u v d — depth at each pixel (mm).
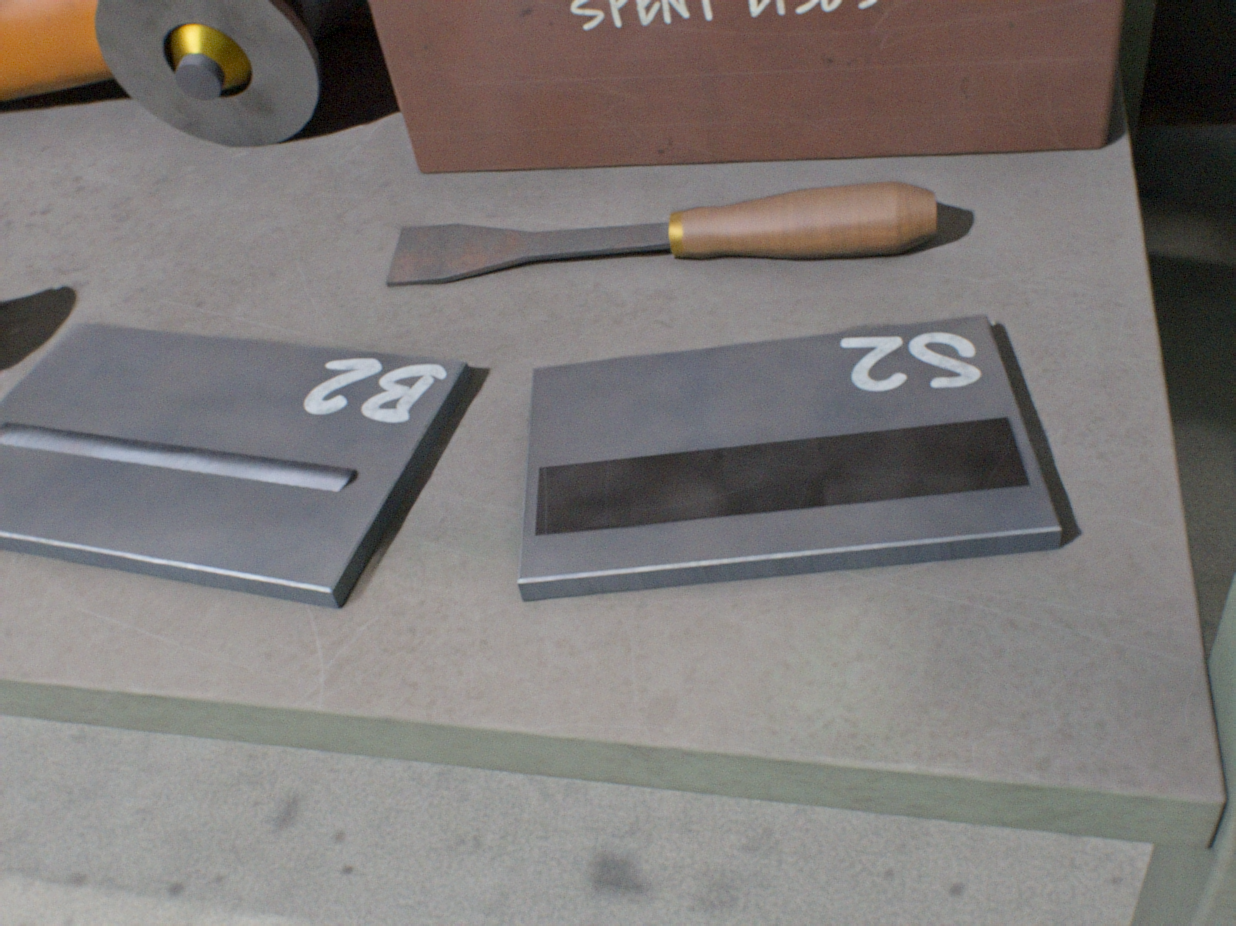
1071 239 467
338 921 559
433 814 591
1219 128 895
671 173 543
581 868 559
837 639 353
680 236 483
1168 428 392
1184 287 778
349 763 619
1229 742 304
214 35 567
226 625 393
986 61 487
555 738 347
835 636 354
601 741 343
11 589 419
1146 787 307
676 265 494
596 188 544
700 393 422
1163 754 313
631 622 369
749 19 493
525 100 537
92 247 574
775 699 342
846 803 338
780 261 485
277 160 606
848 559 366
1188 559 355
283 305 516
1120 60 802
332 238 547
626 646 363
